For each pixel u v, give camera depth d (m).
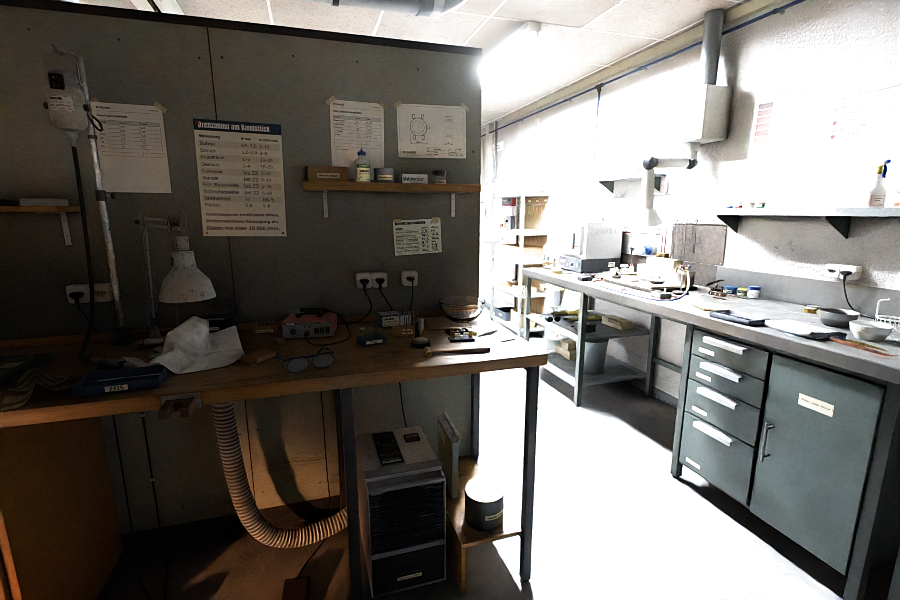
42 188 1.520
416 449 1.704
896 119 1.917
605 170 3.604
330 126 1.750
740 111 2.595
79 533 1.472
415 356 1.459
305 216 1.788
